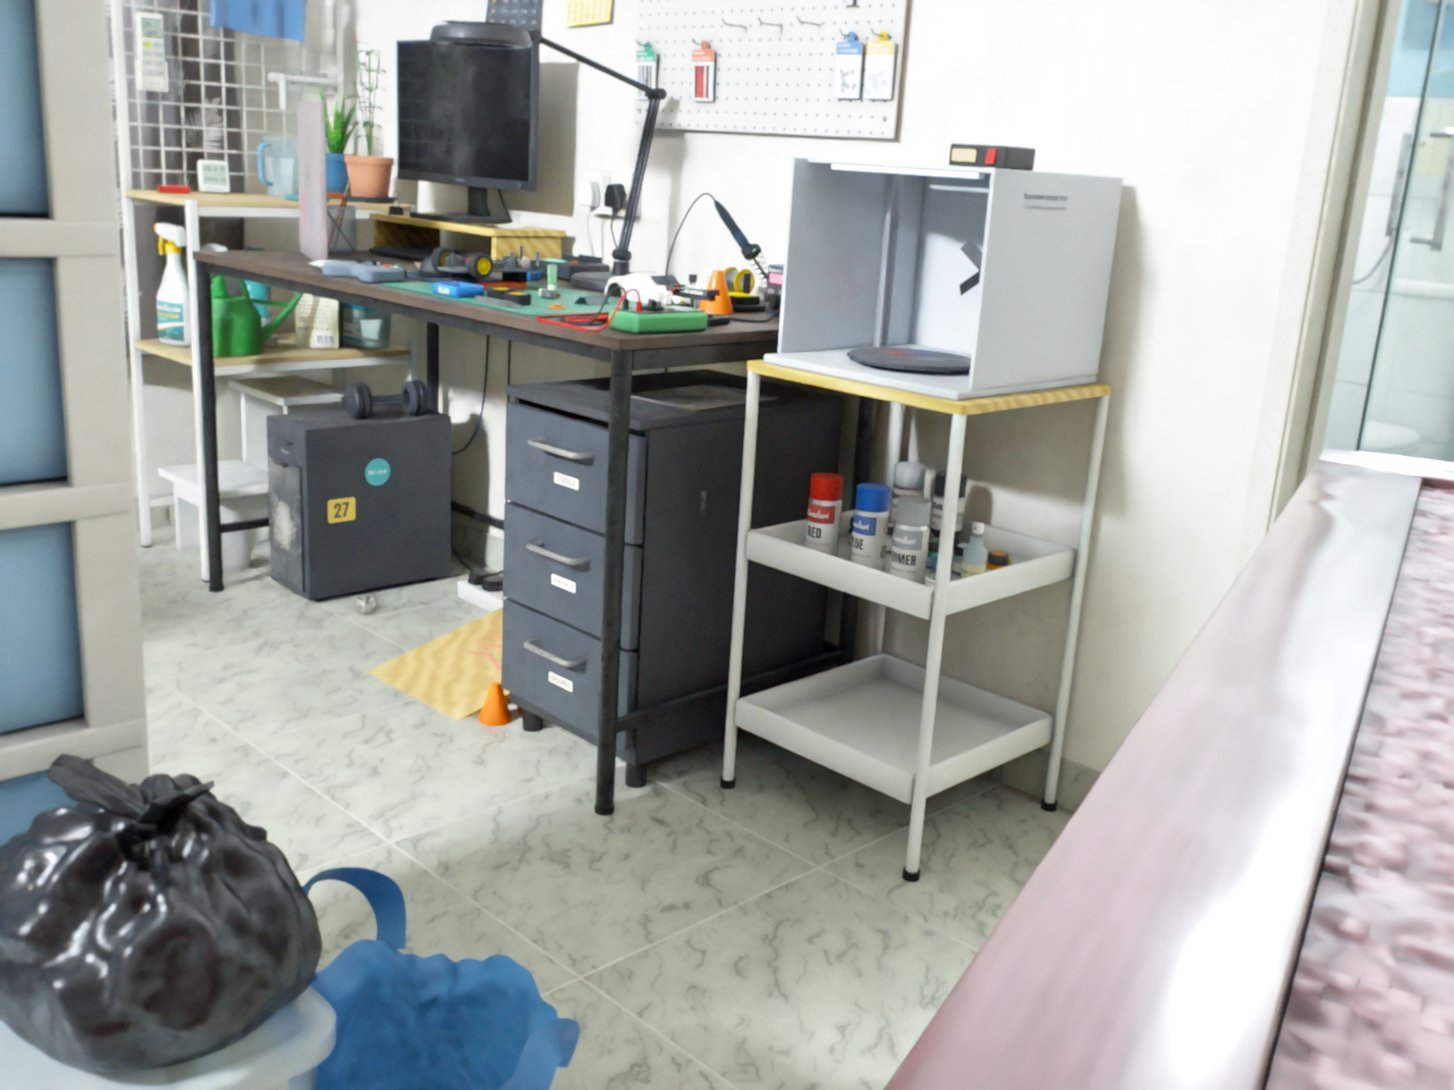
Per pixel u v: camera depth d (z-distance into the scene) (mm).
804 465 2324
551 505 2226
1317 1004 188
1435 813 248
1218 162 1924
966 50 2187
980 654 2343
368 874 1403
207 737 2329
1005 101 2151
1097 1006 176
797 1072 1567
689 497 2149
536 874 1957
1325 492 487
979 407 1840
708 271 2673
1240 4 1870
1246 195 1903
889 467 2383
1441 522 474
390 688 2584
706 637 2252
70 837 1049
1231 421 1966
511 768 2284
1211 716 274
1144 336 2042
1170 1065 165
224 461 3396
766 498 2276
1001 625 2303
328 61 3545
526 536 2288
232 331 3051
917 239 2259
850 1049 1613
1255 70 1869
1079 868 211
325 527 2988
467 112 2924
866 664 2425
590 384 2329
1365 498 481
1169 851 218
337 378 3751
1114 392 2091
